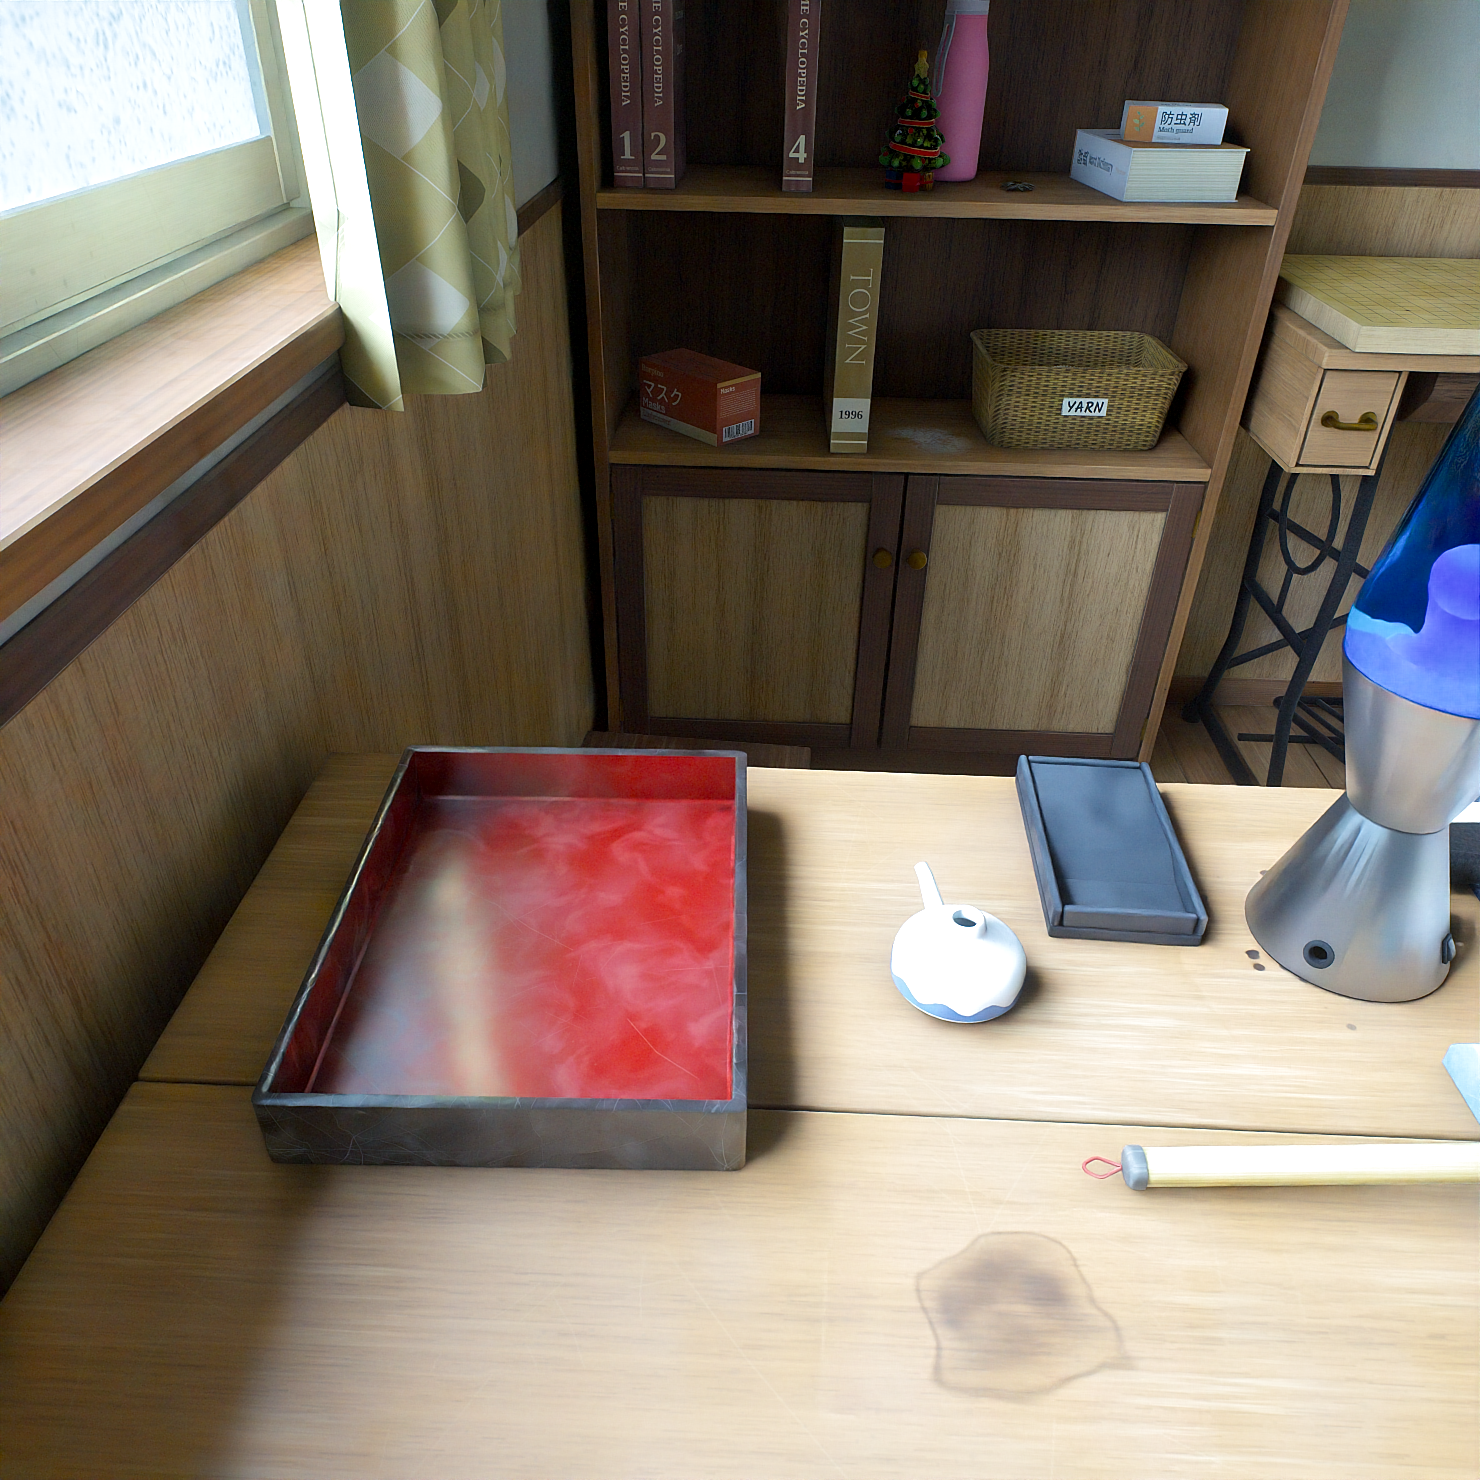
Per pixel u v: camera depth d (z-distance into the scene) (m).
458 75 0.707
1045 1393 0.387
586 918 0.569
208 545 0.576
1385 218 1.675
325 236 0.665
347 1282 0.416
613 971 0.540
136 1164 0.455
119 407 0.515
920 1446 0.373
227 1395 0.382
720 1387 0.387
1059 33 1.555
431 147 0.667
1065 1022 0.526
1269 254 1.429
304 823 0.639
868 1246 0.431
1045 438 1.628
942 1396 0.386
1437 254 1.699
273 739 0.660
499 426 1.170
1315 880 0.543
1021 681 1.791
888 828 0.644
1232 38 1.550
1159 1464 0.369
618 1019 0.515
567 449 1.556
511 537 1.242
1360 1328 0.408
